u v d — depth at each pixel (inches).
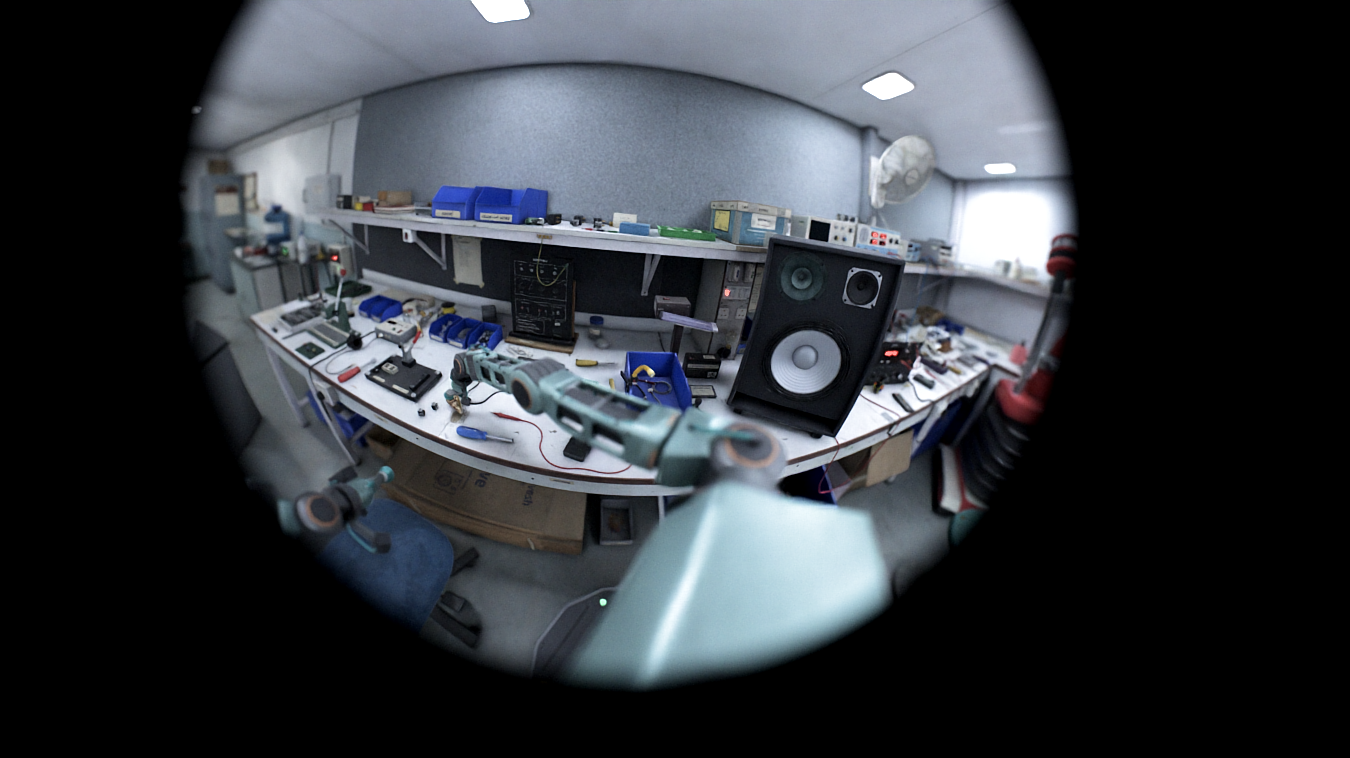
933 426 25.69
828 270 21.47
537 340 42.61
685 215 50.06
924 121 30.35
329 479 4.92
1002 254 30.09
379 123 45.60
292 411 23.30
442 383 26.45
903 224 50.53
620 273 51.61
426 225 35.24
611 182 49.08
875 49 20.85
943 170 46.57
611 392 14.03
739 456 7.52
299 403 23.29
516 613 11.09
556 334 43.36
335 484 4.67
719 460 7.76
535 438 22.06
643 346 46.63
